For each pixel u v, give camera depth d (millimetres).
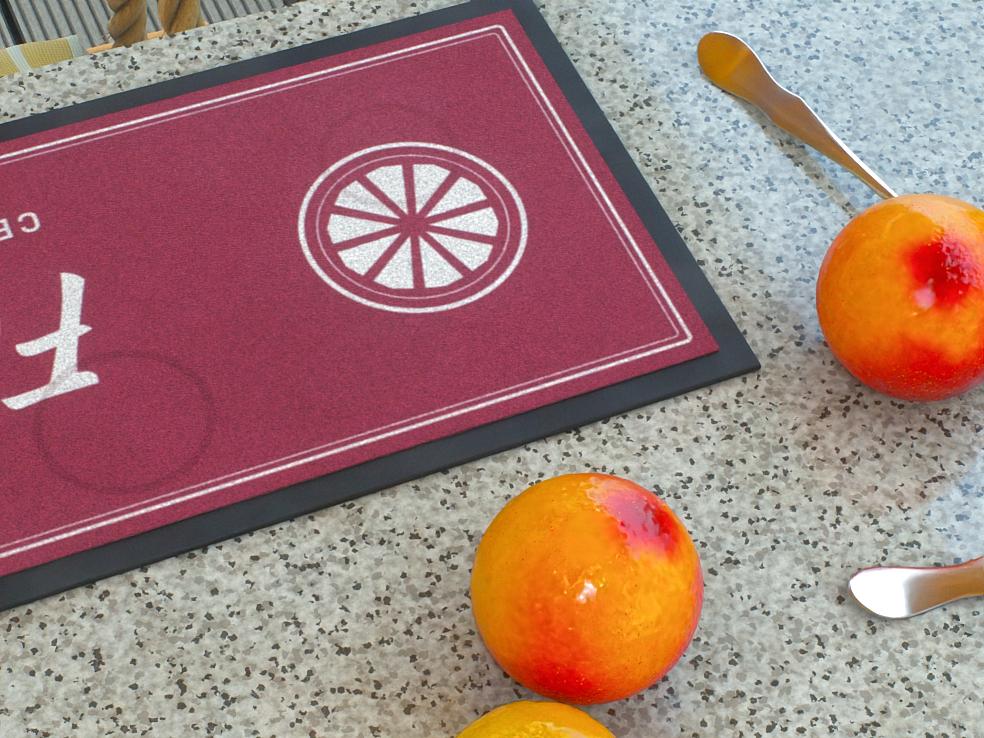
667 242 911
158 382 856
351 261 896
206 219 906
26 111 943
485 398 858
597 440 854
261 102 946
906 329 824
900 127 960
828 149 935
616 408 859
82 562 807
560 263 900
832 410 867
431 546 822
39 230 899
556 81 963
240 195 914
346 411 851
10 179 914
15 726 770
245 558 815
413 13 989
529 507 755
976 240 829
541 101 954
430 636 799
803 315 895
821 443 858
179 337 869
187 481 829
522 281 894
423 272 894
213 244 898
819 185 938
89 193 912
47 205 907
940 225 830
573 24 989
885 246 830
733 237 918
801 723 784
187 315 876
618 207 920
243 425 845
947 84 977
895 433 862
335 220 909
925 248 825
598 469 846
